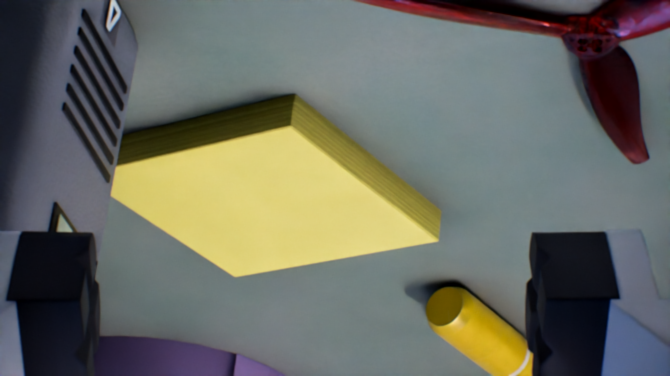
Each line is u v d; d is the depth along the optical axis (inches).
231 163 20.24
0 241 9.54
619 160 19.99
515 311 24.01
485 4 17.52
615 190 20.63
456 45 18.25
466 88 18.98
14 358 9.26
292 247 22.04
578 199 20.94
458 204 21.40
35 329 9.25
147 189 21.07
